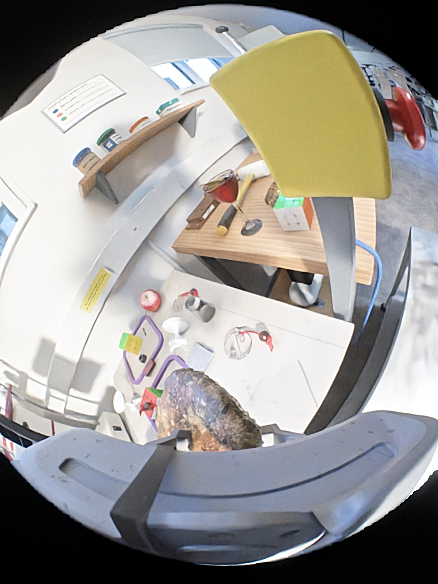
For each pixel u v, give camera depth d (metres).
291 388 0.218
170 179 0.553
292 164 0.071
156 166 0.540
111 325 0.556
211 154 0.638
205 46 0.343
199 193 0.705
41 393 0.313
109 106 0.298
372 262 0.183
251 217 0.403
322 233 0.133
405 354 0.208
